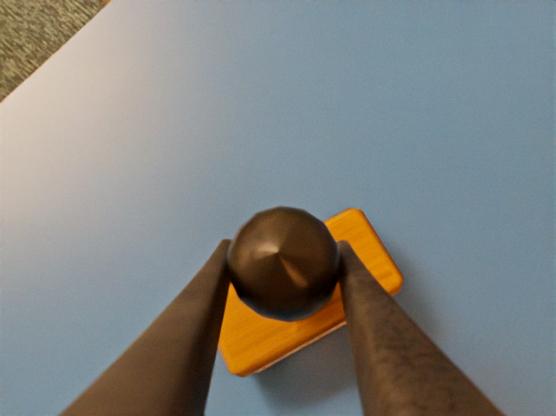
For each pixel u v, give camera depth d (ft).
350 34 0.683
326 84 0.665
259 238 0.369
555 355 0.538
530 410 0.526
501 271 0.569
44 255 0.641
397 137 0.631
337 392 0.551
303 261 0.360
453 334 0.555
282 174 0.635
